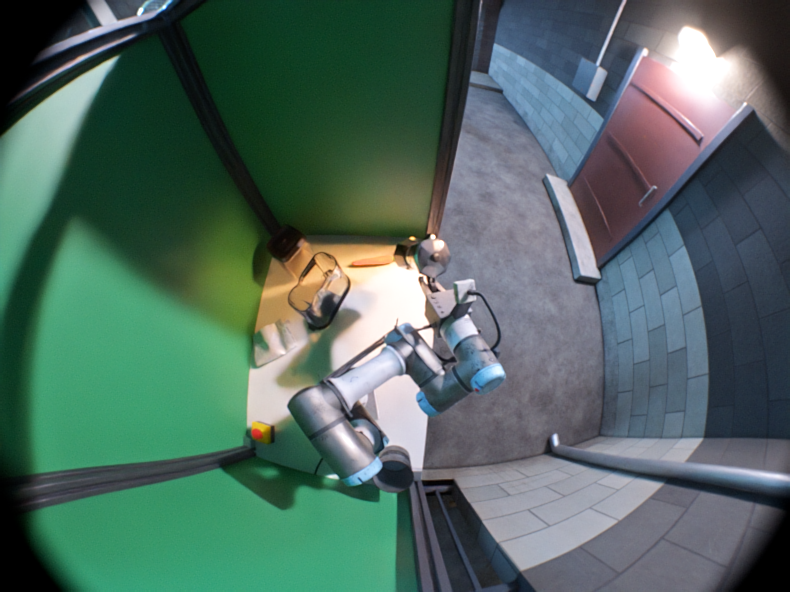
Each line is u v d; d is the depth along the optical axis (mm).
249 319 797
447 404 440
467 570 333
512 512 624
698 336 464
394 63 289
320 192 713
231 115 350
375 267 910
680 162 357
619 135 872
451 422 1477
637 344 1130
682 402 500
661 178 607
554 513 498
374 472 324
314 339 832
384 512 472
